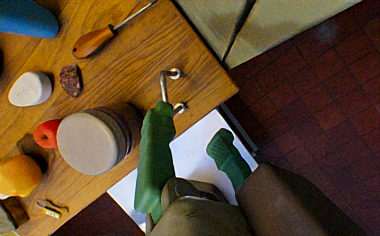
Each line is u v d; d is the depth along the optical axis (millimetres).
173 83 302
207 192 509
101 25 295
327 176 1212
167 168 84
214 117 492
